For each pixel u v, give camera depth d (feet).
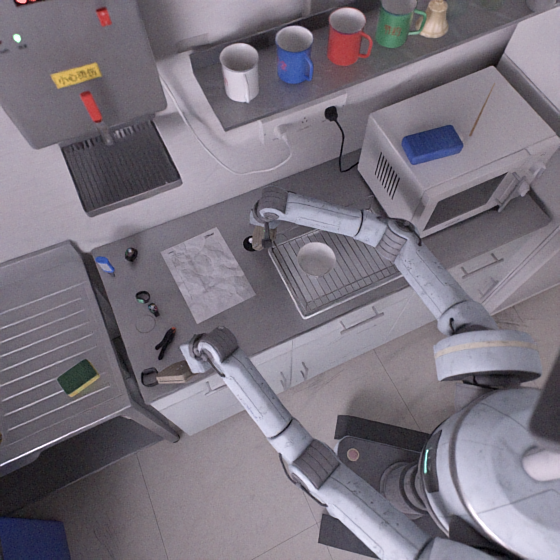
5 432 4.367
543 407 1.549
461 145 4.506
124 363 6.694
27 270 4.925
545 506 2.675
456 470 2.906
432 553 2.907
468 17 3.975
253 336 4.743
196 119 4.286
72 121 3.204
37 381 4.562
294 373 6.310
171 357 4.650
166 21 3.440
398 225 4.148
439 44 3.849
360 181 5.568
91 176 3.749
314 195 5.482
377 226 4.172
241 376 3.476
